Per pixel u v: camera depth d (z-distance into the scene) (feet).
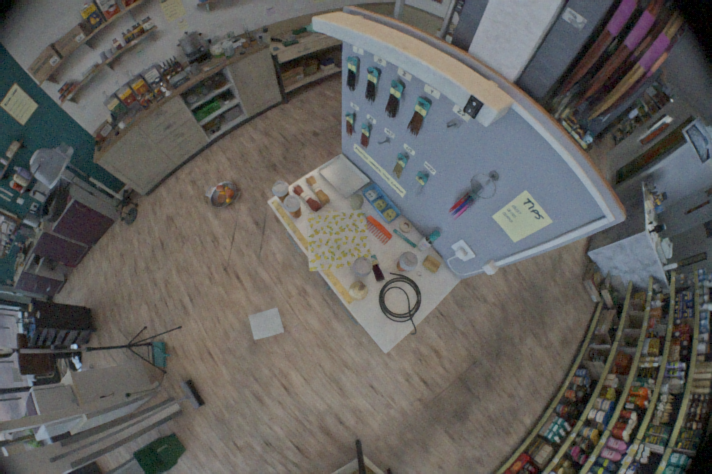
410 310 2.674
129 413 3.852
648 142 4.010
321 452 4.144
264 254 5.799
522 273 5.683
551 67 0.660
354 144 2.937
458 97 0.913
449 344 5.078
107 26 1.904
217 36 4.705
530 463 3.215
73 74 2.060
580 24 0.335
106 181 5.532
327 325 5.247
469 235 2.134
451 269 2.877
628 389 1.956
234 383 4.676
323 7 5.877
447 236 2.507
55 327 2.936
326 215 3.116
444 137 1.613
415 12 7.004
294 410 4.525
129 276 5.455
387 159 2.548
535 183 1.134
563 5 0.343
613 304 4.506
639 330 2.702
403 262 2.504
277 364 4.902
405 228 3.008
